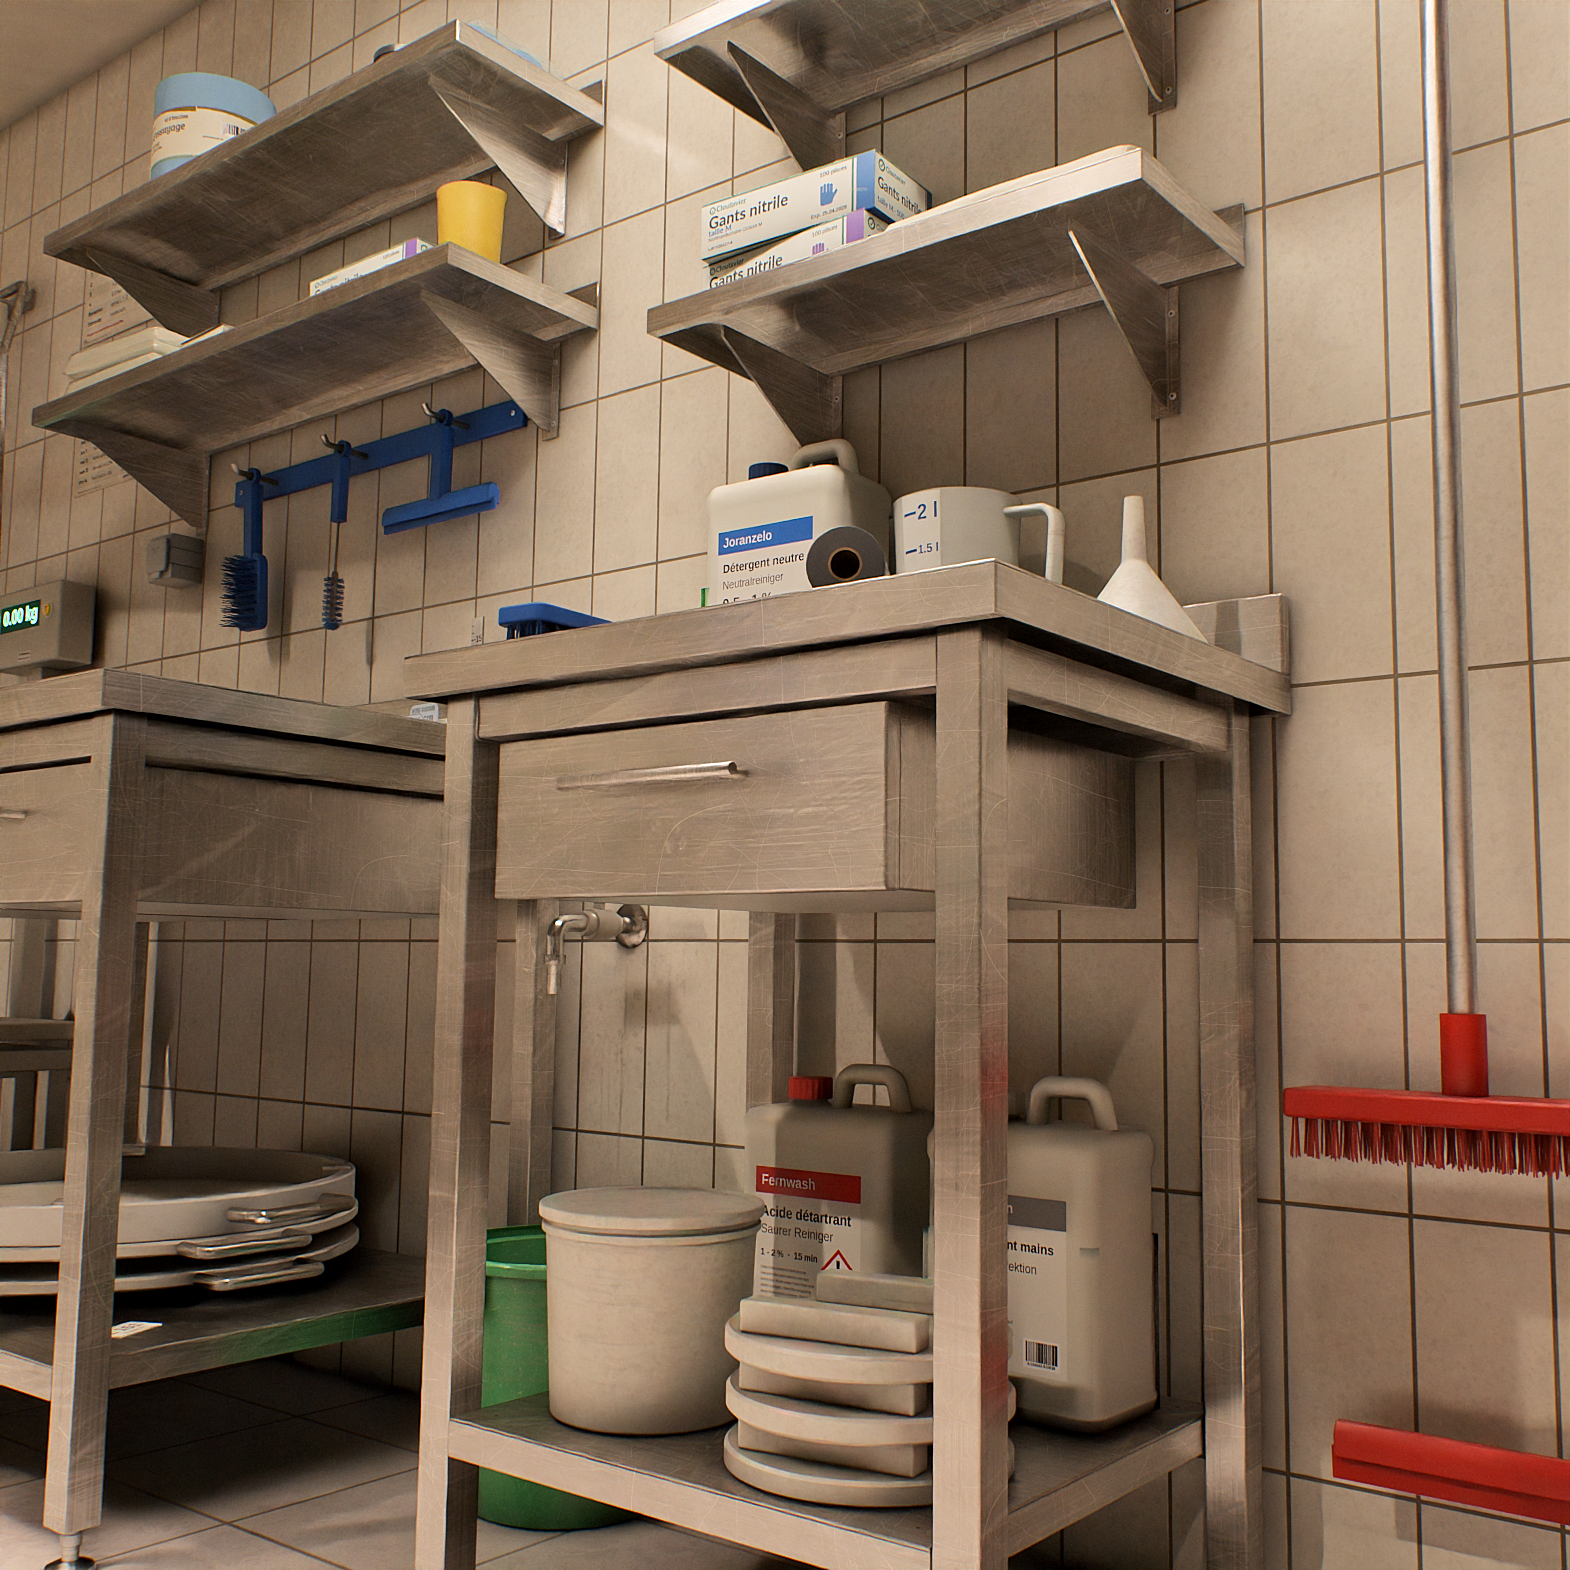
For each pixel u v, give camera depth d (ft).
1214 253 5.542
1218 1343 4.932
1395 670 5.041
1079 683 4.336
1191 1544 5.175
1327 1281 4.990
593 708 4.740
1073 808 4.920
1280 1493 5.017
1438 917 4.890
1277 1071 5.150
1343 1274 4.963
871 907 5.411
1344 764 5.112
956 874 3.894
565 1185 7.046
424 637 8.005
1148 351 5.512
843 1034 6.208
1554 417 4.822
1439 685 4.727
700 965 6.685
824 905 5.300
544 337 7.636
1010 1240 4.893
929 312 6.101
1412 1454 4.573
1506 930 4.768
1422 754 4.966
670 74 7.307
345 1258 7.353
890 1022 6.080
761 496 5.986
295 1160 7.967
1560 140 4.888
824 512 5.822
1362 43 5.304
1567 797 4.700
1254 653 5.245
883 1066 5.515
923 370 6.276
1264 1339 5.094
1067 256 5.608
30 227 11.052
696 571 6.915
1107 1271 4.773
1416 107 5.172
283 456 8.913
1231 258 5.405
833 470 5.839
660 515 7.080
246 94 8.608
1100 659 4.959
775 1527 4.038
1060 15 6.023
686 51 6.372
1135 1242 4.910
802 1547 3.982
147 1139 9.096
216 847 6.033
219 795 6.055
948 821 3.922
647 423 7.184
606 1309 4.659
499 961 7.443
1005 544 5.506
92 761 5.552
